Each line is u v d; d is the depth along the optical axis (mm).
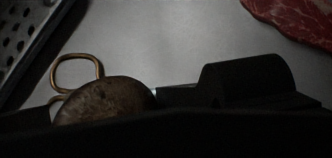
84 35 300
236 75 92
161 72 267
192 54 260
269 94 91
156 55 271
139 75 273
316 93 222
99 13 299
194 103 113
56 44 310
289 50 234
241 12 252
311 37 220
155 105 150
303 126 51
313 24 221
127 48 282
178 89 128
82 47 298
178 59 263
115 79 141
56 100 295
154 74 268
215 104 99
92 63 291
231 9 255
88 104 134
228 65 94
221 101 92
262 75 92
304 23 223
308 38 220
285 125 50
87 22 302
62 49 306
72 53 297
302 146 51
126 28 285
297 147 51
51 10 289
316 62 226
